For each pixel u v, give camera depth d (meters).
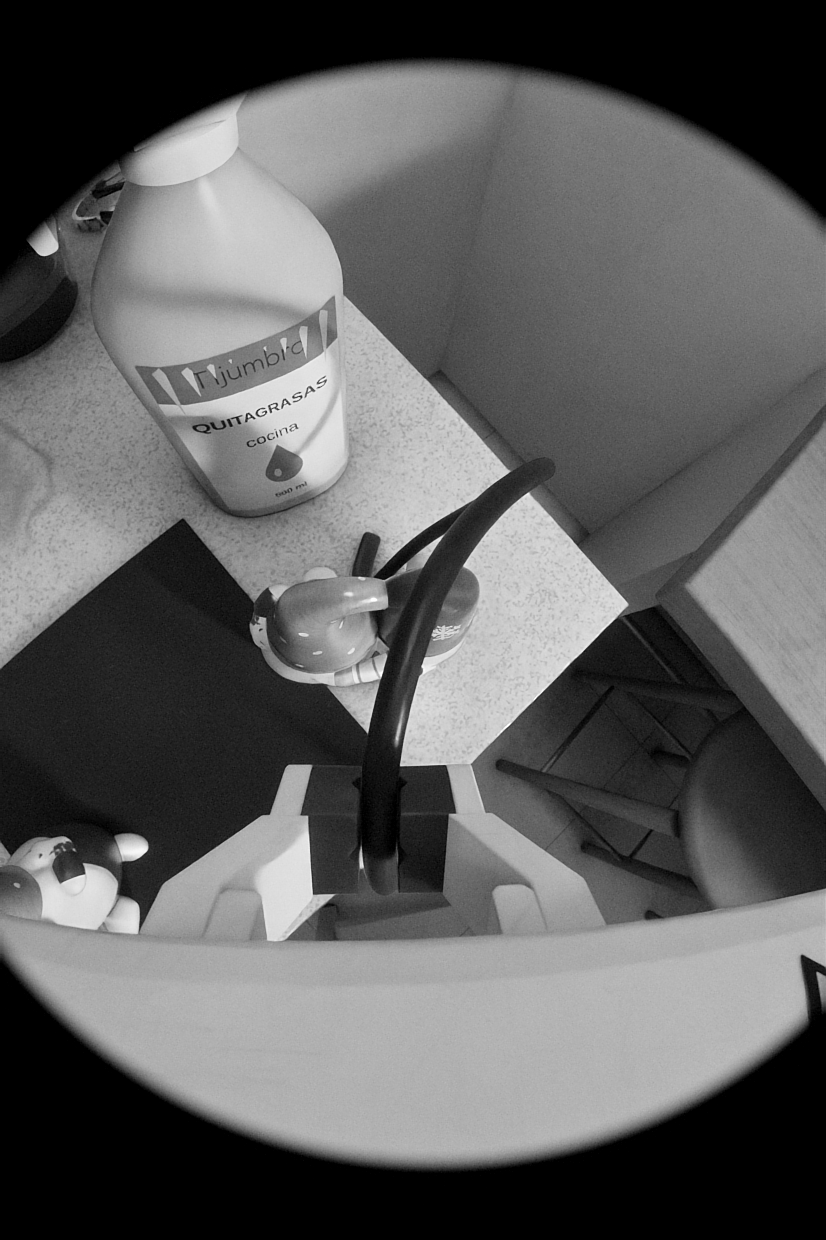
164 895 0.058
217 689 0.275
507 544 0.320
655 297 0.725
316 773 0.089
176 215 0.112
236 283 0.136
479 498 0.104
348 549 0.303
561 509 1.329
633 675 1.282
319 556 0.299
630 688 0.979
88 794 0.254
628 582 0.470
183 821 0.260
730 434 0.793
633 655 1.292
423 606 0.087
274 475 0.251
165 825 0.258
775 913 0.050
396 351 0.331
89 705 0.262
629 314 0.784
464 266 0.985
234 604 0.284
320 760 0.277
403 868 0.083
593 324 0.856
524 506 0.326
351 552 0.303
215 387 0.170
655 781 1.244
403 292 0.918
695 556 0.348
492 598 0.312
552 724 1.227
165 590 0.279
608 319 0.824
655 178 0.583
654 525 0.620
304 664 0.196
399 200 0.694
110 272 0.126
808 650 0.321
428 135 0.609
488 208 0.835
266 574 0.293
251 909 0.057
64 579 0.273
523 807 1.182
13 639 0.263
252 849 0.068
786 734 0.327
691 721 1.287
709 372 0.745
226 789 0.267
